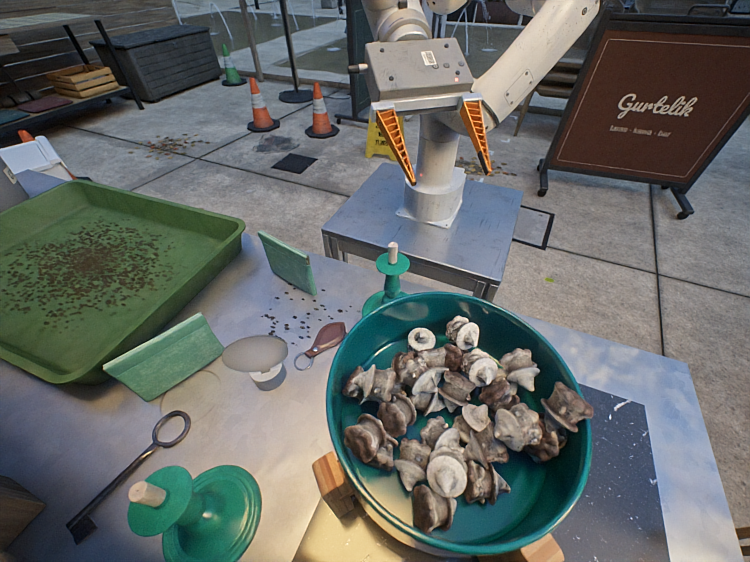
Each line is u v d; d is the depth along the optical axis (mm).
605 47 1842
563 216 2201
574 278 1786
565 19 419
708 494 362
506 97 465
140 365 397
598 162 2266
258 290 582
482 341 366
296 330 520
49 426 416
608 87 1962
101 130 3288
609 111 2043
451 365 333
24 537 337
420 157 635
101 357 419
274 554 327
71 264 624
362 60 3015
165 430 412
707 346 1477
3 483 344
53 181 860
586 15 425
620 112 2028
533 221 2157
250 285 590
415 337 353
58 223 720
